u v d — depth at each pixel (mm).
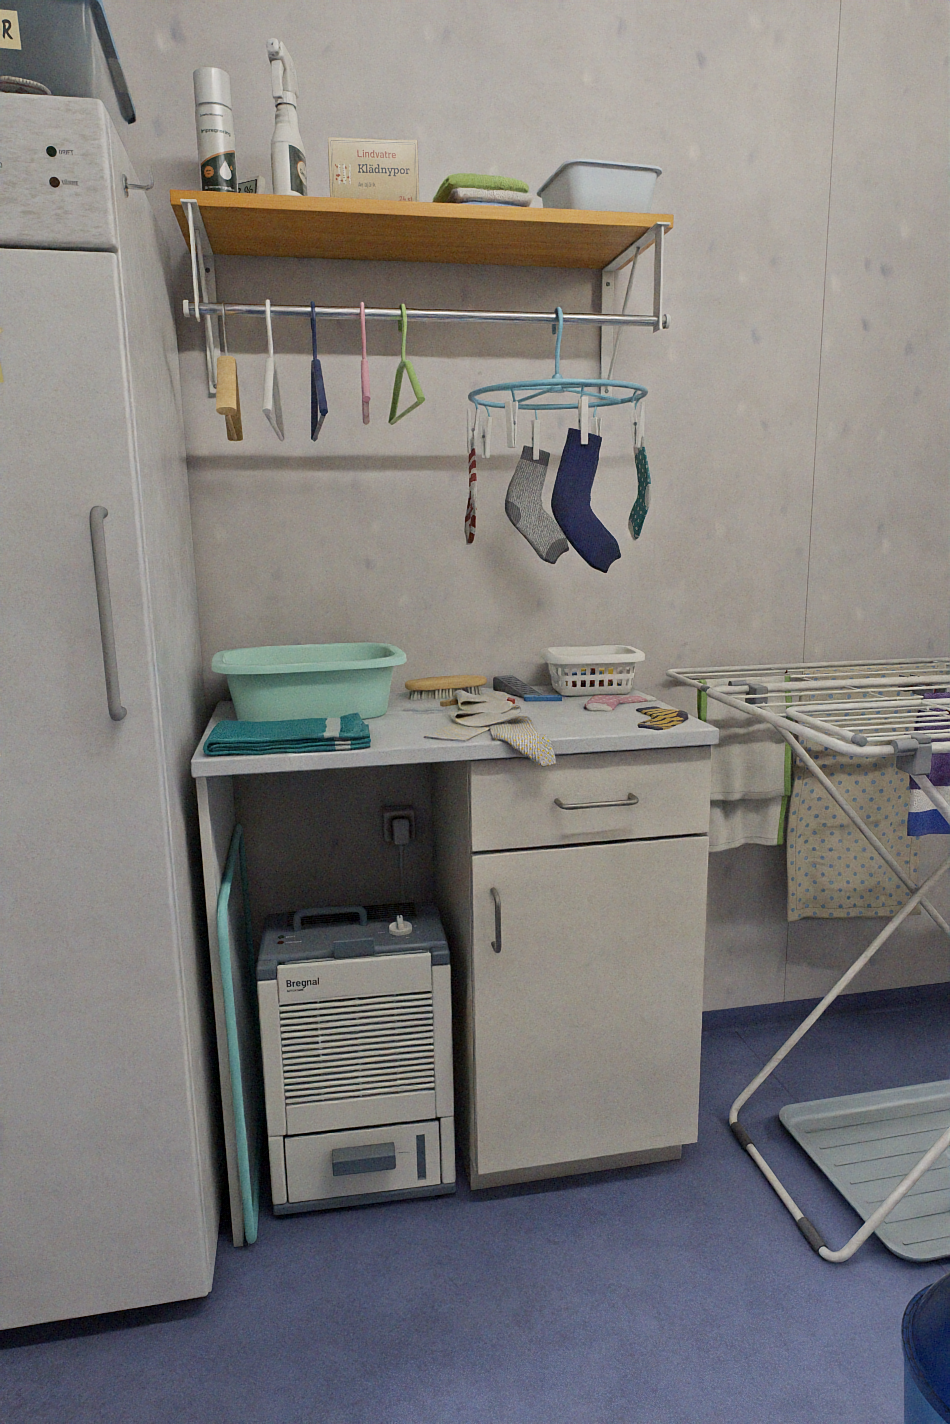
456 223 1517
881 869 2073
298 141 1465
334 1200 1630
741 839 1943
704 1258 1528
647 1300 1447
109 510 1159
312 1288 1481
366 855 1955
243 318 1703
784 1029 2216
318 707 1586
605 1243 1564
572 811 1507
